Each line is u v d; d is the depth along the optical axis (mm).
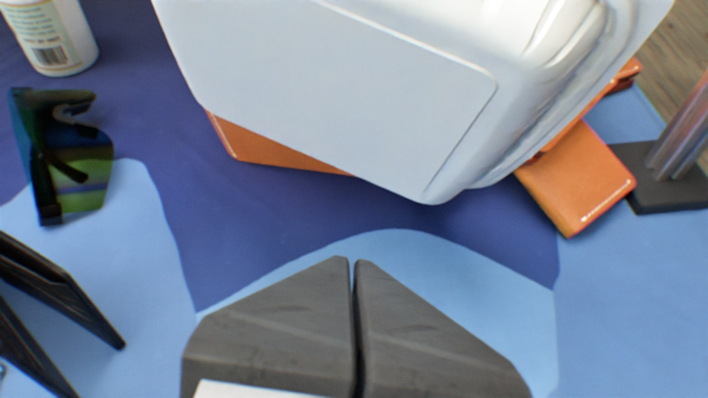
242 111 270
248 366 75
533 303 313
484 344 94
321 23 175
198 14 202
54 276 242
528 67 156
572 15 153
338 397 77
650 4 153
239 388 76
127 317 302
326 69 200
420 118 205
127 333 296
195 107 416
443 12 152
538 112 191
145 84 433
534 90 166
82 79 435
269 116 261
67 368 283
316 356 79
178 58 247
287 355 78
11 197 356
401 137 225
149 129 400
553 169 340
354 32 172
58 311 300
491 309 310
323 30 178
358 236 341
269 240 338
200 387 75
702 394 281
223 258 329
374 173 273
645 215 357
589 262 332
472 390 78
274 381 76
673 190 356
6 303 304
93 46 443
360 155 260
